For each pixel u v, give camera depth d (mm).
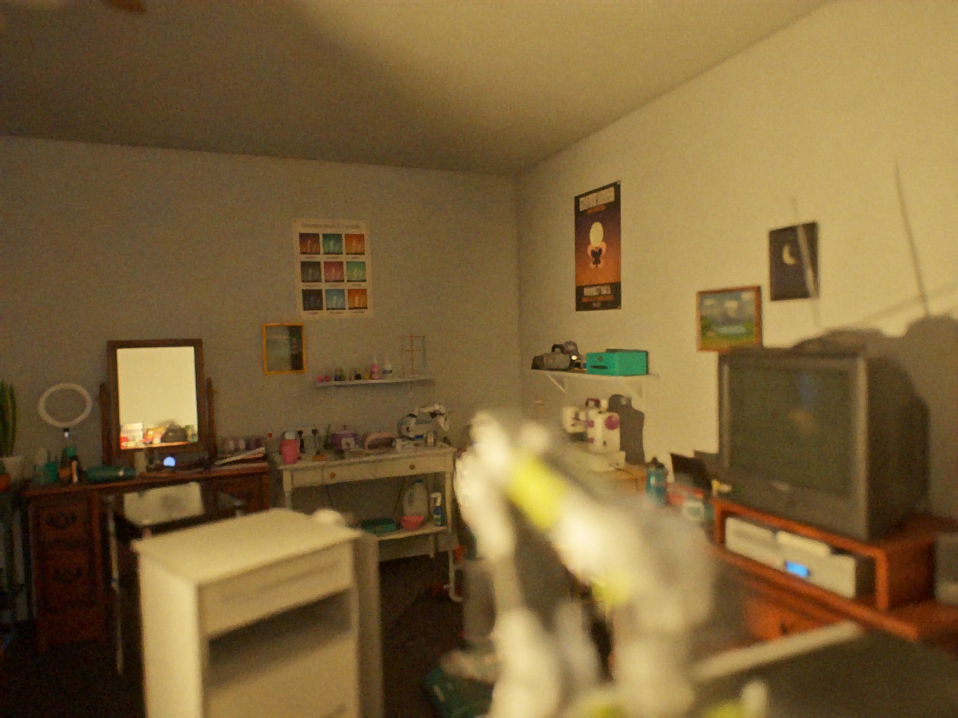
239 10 2092
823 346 1667
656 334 3067
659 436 3078
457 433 4271
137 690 2536
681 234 2876
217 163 3656
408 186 4095
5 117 3005
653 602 552
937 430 1888
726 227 2624
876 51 2011
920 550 1604
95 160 3424
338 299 3941
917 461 1718
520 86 2801
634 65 2612
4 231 3277
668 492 2633
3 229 3275
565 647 748
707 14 2205
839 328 2170
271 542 1721
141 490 3118
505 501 808
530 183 4196
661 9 2162
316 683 1697
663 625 539
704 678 484
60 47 2316
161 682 1667
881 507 1590
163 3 2036
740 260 2562
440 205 4181
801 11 2202
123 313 3494
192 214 3613
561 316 3895
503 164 4080
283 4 2062
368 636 1908
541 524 818
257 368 3770
